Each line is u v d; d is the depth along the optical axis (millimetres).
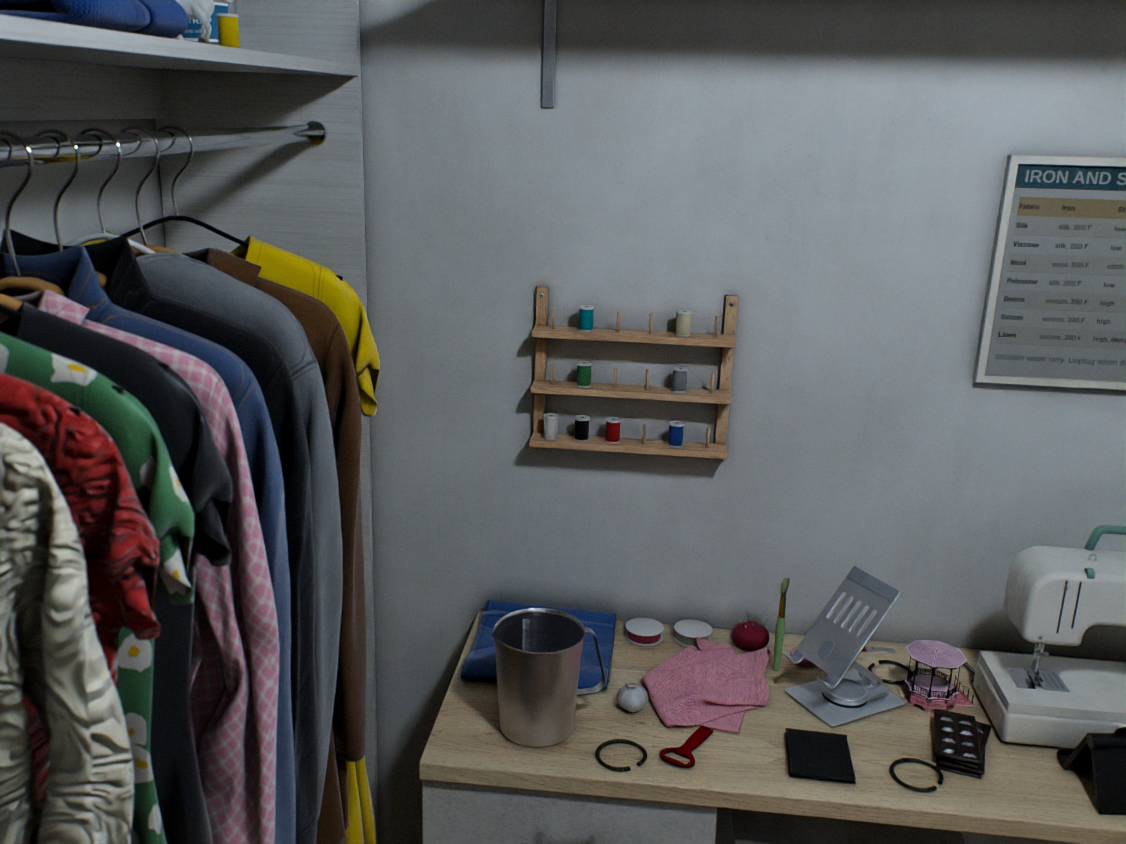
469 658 1812
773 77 1704
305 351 1134
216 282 1119
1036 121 1682
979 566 1906
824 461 1880
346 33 1734
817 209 1756
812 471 1888
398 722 2133
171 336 980
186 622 928
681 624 1955
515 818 1586
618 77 1729
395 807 2193
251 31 1749
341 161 1795
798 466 1888
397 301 1879
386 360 1913
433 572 2027
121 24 1034
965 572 1912
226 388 941
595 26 1710
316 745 1218
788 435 1873
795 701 1755
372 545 2017
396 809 2194
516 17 1719
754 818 1865
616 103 1741
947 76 1676
